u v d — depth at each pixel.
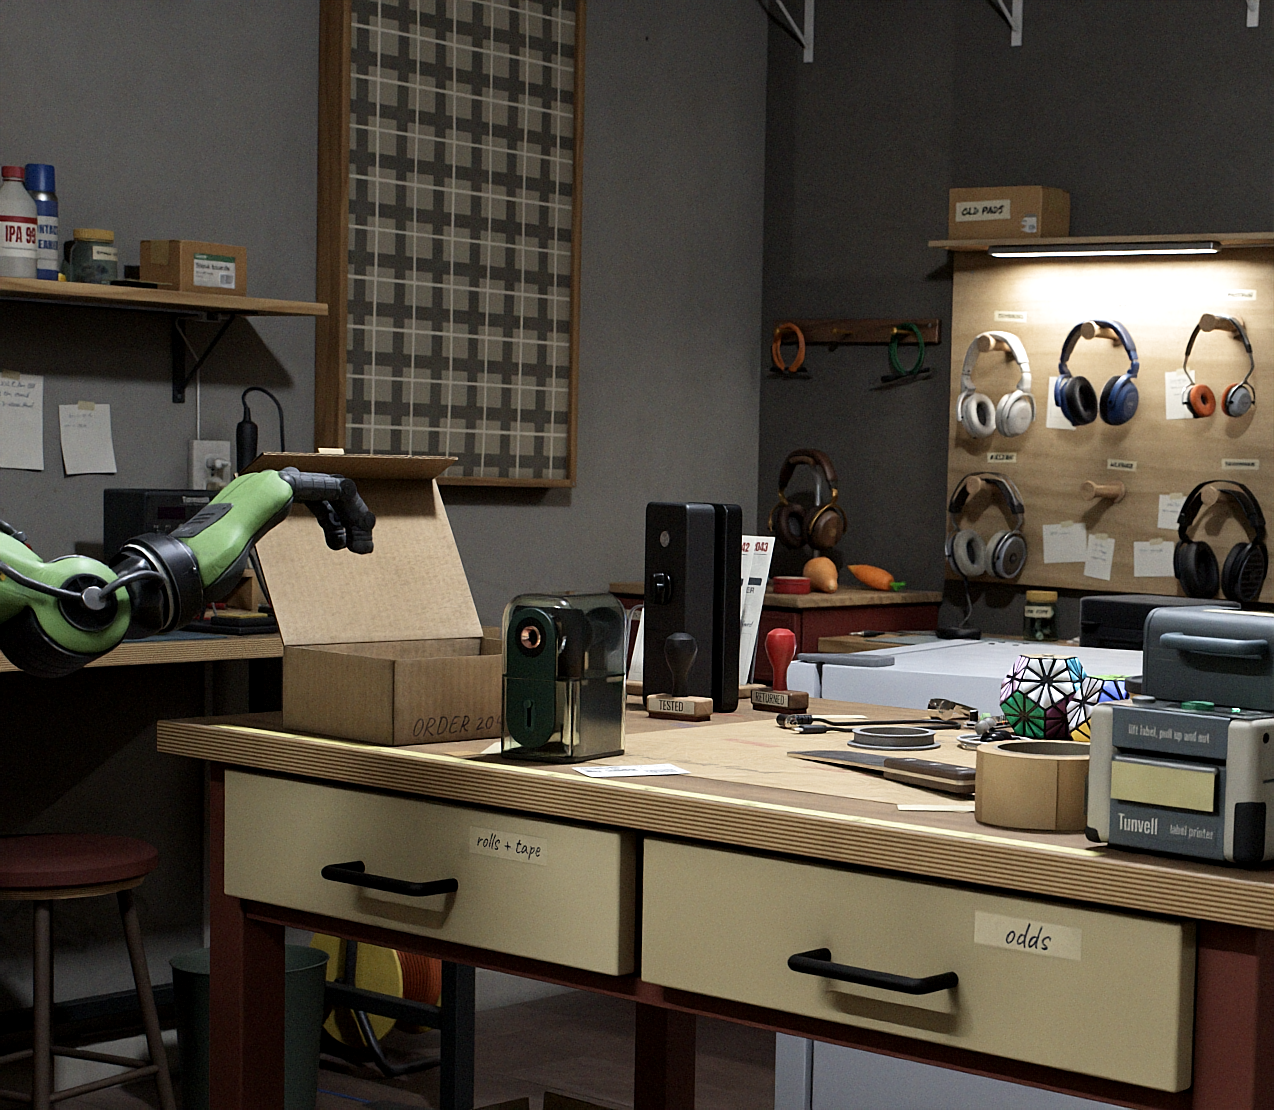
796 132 5.245
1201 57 4.664
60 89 3.968
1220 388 4.639
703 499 5.227
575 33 4.765
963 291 4.972
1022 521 4.918
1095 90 4.805
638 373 5.046
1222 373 4.635
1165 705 1.566
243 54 4.237
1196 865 1.525
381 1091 4.206
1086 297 4.802
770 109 5.283
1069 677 2.154
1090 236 4.829
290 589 2.064
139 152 4.091
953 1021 1.620
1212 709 1.551
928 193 5.051
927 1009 1.632
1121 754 1.558
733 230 5.239
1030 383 4.814
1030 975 1.582
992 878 1.580
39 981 3.484
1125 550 4.780
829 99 5.189
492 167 4.615
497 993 4.851
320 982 3.981
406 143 4.454
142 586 1.601
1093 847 1.581
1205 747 1.518
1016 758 1.644
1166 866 1.518
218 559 1.646
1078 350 4.819
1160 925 1.523
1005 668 2.922
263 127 4.280
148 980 3.663
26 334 3.952
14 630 1.567
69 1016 4.022
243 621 3.658
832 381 5.223
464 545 4.712
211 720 2.089
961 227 4.847
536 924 1.842
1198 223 4.686
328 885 1.978
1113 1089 1.577
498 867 1.863
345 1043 4.384
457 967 4.021
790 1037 2.936
